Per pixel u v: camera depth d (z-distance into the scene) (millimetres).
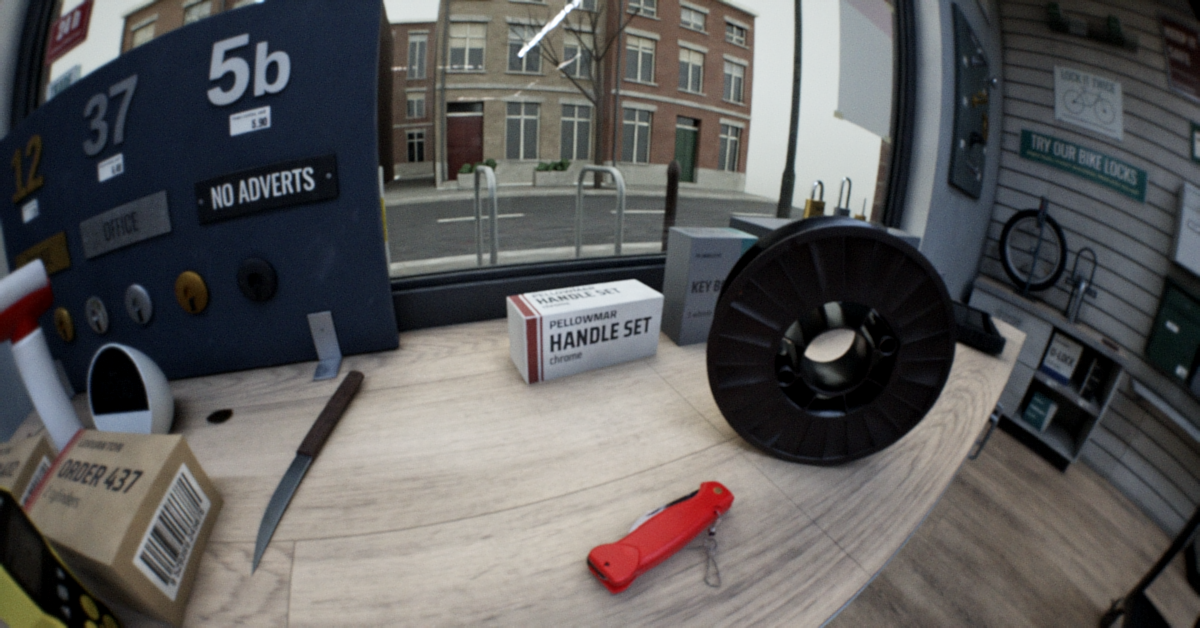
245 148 263
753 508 241
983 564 567
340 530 198
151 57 150
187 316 287
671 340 485
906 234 780
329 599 150
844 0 544
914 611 536
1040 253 995
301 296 351
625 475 275
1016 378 1006
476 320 511
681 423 334
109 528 69
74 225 153
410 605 162
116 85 132
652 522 216
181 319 283
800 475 267
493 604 172
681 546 206
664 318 496
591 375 403
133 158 187
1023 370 971
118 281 218
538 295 405
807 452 274
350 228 351
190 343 297
